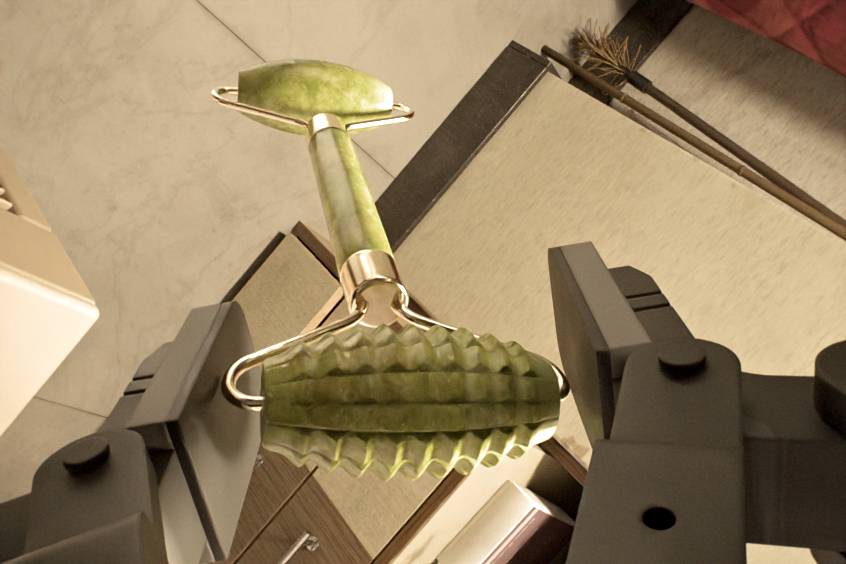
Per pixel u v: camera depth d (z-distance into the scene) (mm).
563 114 1276
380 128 1306
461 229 1292
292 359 108
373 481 1058
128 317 1214
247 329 132
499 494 1072
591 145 1229
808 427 81
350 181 165
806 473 81
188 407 100
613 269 123
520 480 1102
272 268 1271
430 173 1352
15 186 586
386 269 137
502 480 1067
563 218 1206
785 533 85
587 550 57
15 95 940
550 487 1180
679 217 1114
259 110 204
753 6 1225
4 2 880
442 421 108
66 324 493
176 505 95
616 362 95
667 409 79
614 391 95
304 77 210
